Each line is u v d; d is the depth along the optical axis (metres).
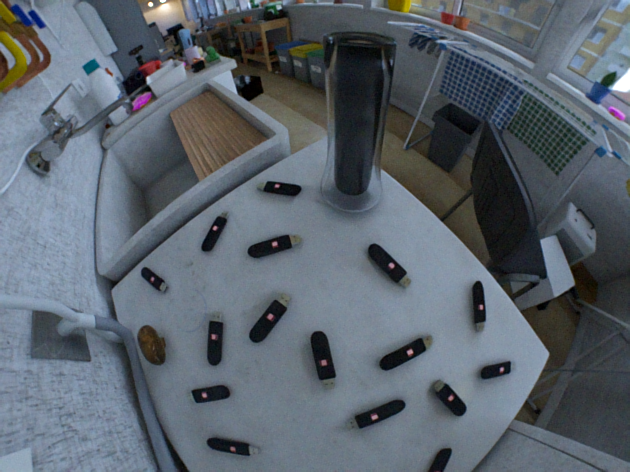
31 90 0.181
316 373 0.234
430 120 1.684
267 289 0.288
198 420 0.196
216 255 0.315
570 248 0.722
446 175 1.455
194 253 0.318
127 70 1.146
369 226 0.323
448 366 0.220
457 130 1.127
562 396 0.541
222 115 0.530
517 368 0.193
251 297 0.284
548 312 0.884
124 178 0.587
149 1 3.301
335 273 0.294
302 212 0.340
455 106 1.267
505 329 0.228
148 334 0.217
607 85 0.366
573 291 0.728
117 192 0.493
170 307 0.277
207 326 0.265
